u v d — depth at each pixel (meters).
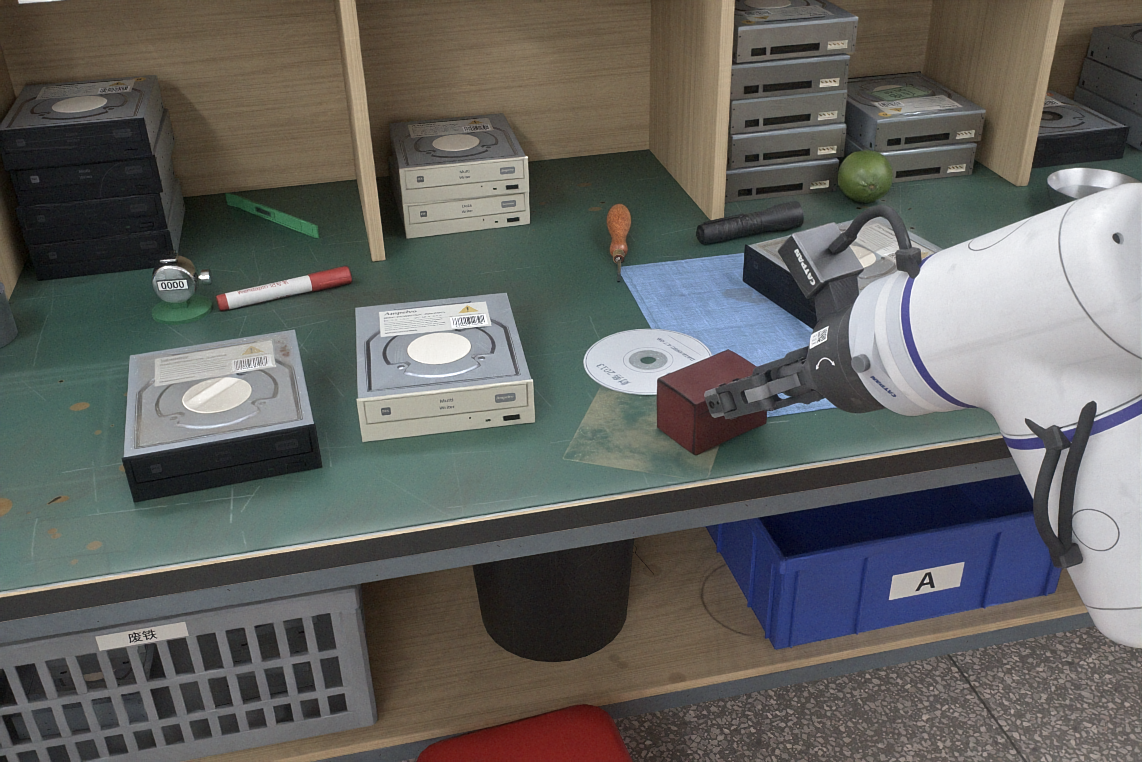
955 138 1.397
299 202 1.401
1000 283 0.616
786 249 0.782
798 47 1.295
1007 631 1.629
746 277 1.168
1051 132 1.430
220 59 1.352
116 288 1.205
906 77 1.509
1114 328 0.567
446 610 1.663
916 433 0.933
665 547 1.774
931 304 0.659
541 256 1.248
